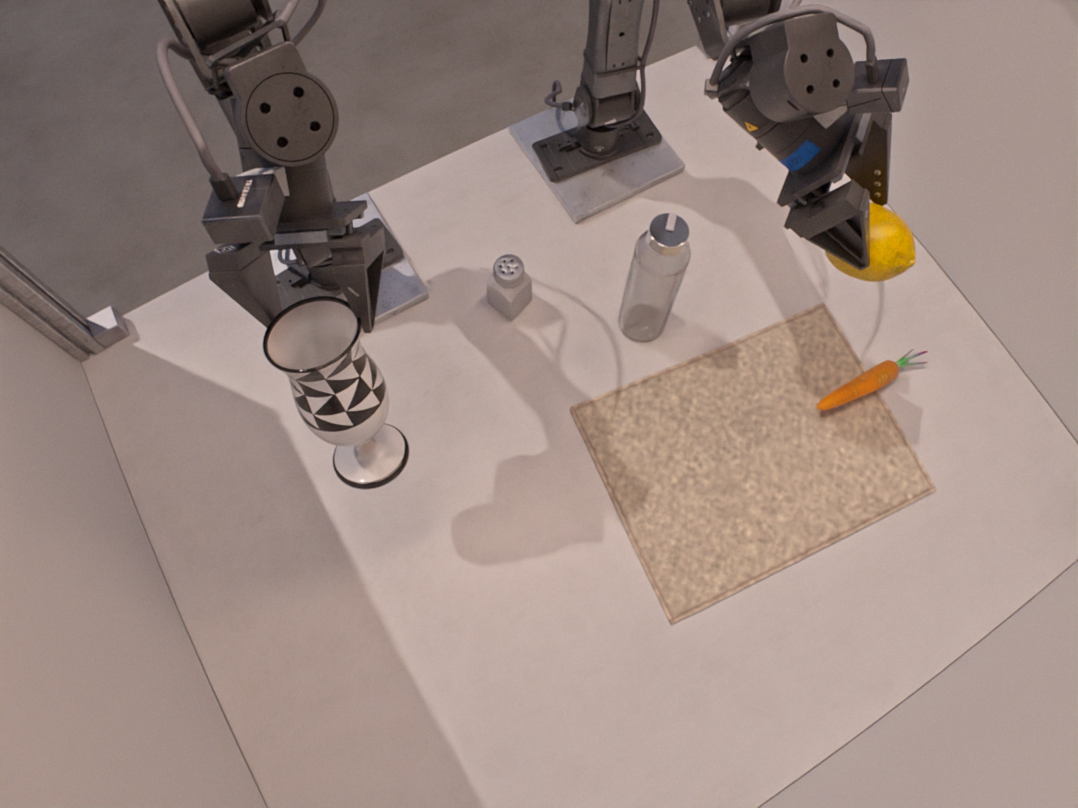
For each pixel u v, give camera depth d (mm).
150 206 1937
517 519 939
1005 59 800
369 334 1020
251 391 990
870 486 955
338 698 863
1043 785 490
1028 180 858
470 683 872
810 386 1001
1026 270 930
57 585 648
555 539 931
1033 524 944
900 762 702
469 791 832
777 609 906
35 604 596
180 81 2085
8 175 1974
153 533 924
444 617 897
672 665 882
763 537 931
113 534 826
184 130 2024
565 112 1132
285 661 876
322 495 945
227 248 558
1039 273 912
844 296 1053
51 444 784
